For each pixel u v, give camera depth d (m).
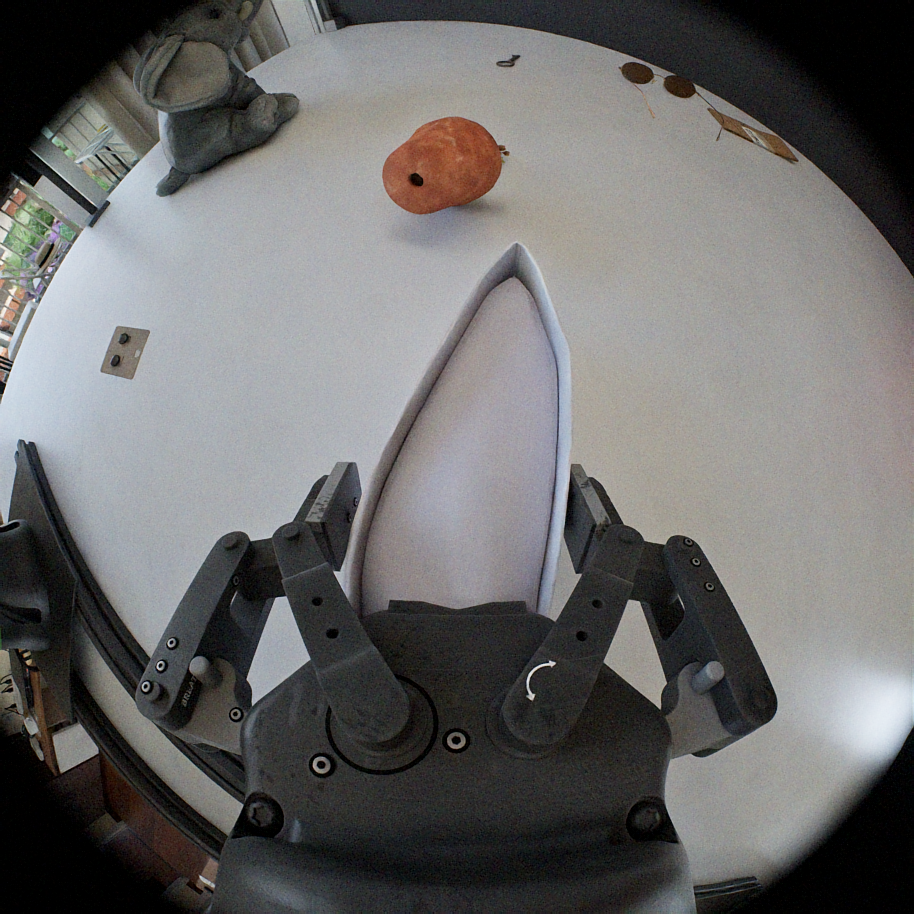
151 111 0.397
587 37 0.263
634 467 0.182
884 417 0.167
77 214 0.447
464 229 0.210
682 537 0.085
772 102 0.180
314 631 0.057
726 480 0.177
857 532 0.159
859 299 0.185
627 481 0.181
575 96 0.236
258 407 0.201
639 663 0.166
